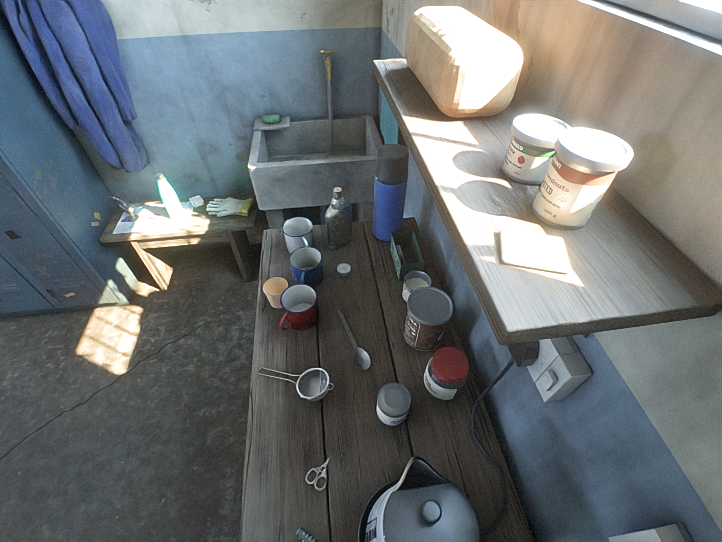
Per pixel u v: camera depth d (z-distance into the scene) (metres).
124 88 1.418
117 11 1.301
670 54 0.300
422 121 0.481
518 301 0.268
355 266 1.001
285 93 1.617
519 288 0.277
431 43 0.473
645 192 0.342
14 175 1.262
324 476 0.635
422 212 1.137
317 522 0.588
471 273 0.303
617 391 0.401
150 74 1.478
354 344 0.815
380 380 0.766
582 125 0.416
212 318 1.876
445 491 0.434
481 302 0.288
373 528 0.473
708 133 0.278
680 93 0.296
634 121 0.345
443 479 0.452
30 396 1.566
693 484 0.315
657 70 0.314
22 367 1.665
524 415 0.618
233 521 1.259
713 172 0.277
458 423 0.703
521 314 0.259
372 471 0.643
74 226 1.555
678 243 0.313
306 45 1.483
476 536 0.403
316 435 0.687
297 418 0.709
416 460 0.468
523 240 0.306
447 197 0.359
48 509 1.267
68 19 1.186
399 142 1.185
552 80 0.459
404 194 0.952
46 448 1.415
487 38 0.424
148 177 1.828
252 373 0.776
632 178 0.355
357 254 1.034
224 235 1.778
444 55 0.434
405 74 0.610
